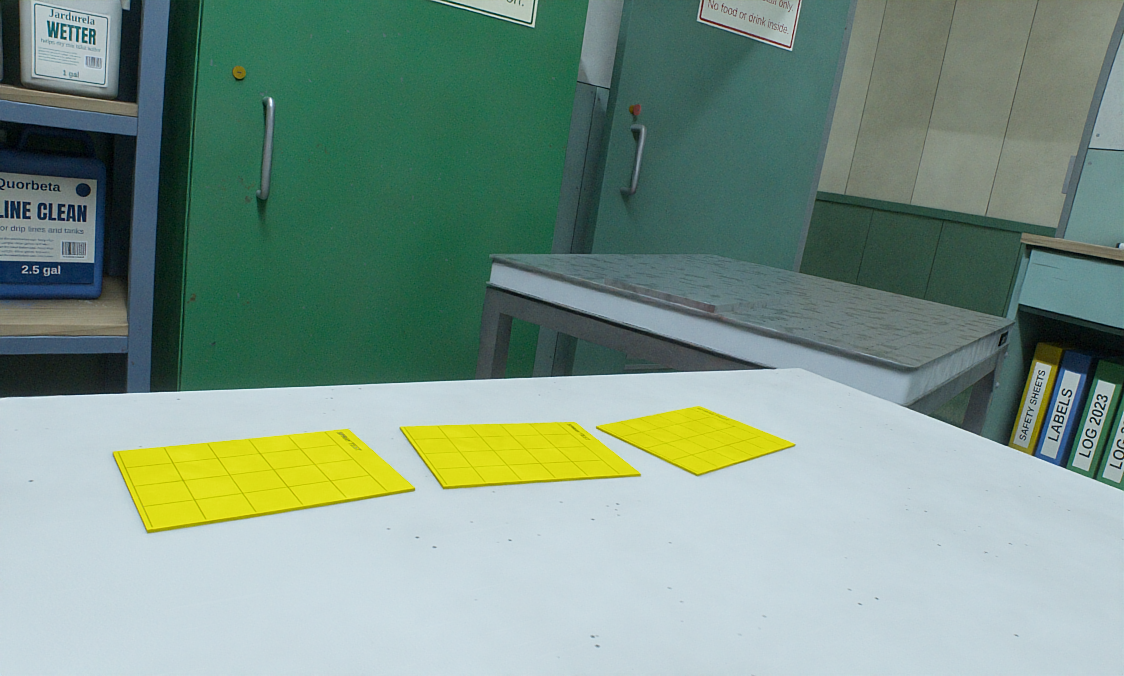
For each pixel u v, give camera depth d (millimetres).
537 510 351
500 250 1883
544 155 1881
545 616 271
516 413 477
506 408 483
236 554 279
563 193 2478
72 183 1466
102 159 1758
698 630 277
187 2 1526
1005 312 3606
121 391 1870
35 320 1366
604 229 2285
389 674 230
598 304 1273
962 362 1264
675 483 407
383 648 241
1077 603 340
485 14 1703
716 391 601
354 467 362
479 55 1722
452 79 1702
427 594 273
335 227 1645
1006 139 3596
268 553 283
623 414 508
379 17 1581
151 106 1355
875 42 4165
